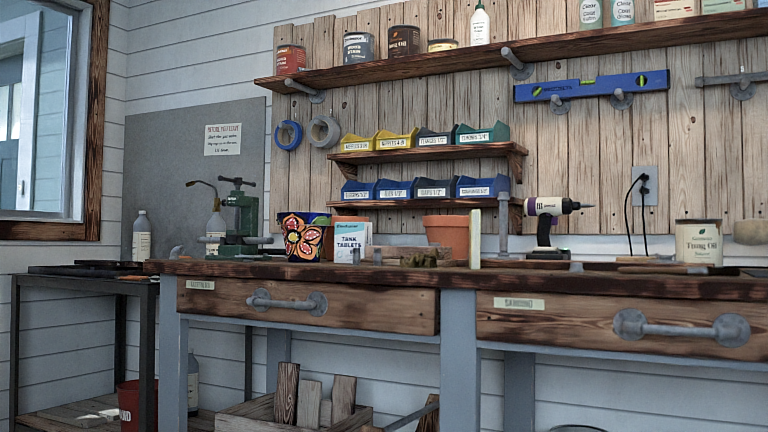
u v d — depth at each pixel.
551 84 1.789
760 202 1.569
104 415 2.266
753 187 1.578
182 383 1.775
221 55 2.518
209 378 2.472
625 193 1.732
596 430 1.688
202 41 2.575
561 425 1.725
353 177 2.130
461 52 1.796
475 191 1.765
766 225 1.412
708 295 1.095
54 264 2.473
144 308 1.901
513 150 1.776
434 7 2.044
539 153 1.855
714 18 1.478
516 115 1.894
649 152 1.706
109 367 2.704
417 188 1.845
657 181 1.688
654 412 1.686
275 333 2.248
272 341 2.253
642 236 1.723
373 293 1.447
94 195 2.628
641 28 1.561
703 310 1.115
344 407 1.937
